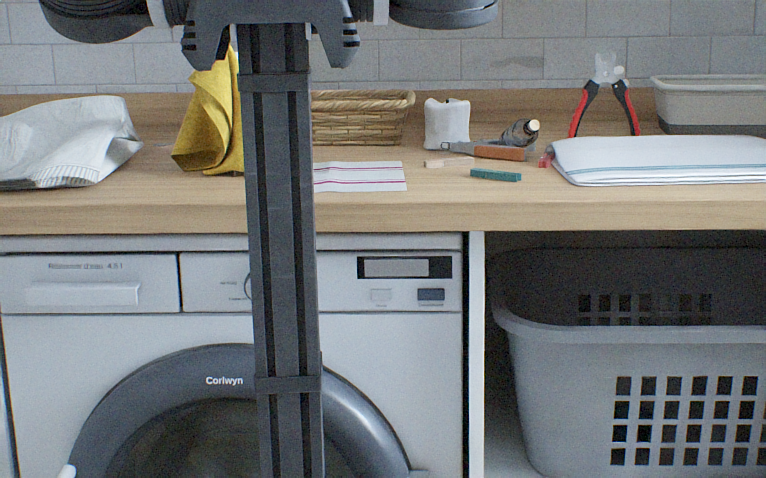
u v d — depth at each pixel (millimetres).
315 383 905
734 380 1287
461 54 1736
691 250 1610
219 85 1280
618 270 1616
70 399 1254
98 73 1760
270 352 906
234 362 1196
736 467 1341
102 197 1183
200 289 1209
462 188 1204
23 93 1772
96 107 1429
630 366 1282
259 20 800
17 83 1768
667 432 1515
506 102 1737
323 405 1197
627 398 1302
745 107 1497
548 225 1141
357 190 1198
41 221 1156
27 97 1757
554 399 1315
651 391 1632
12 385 1251
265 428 914
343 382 1247
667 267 1613
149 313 1226
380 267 1195
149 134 1663
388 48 1736
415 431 1252
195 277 1205
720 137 1372
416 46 1734
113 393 1223
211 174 1301
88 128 1326
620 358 1278
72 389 1250
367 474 1220
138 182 1268
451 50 1734
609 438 1327
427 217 1142
